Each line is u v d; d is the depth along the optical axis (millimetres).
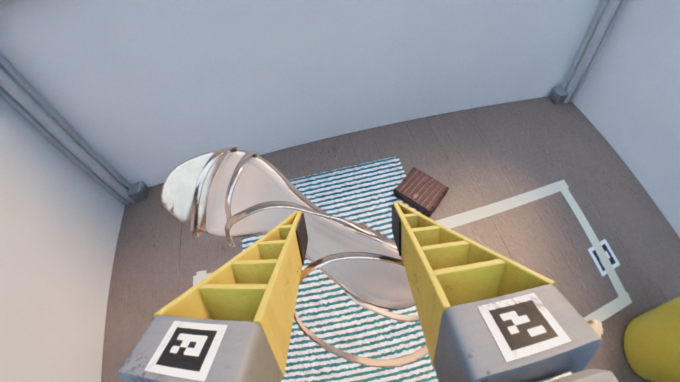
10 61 268
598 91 513
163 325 64
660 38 315
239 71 442
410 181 510
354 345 379
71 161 436
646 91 381
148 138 502
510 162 530
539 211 458
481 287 81
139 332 415
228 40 390
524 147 547
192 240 520
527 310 56
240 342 59
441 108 616
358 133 625
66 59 311
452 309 63
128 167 549
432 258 95
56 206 380
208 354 55
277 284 86
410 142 592
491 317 57
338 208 518
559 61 533
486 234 452
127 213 584
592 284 360
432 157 562
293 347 386
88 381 330
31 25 247
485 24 439
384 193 523
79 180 453
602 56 466
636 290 330
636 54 377
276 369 71
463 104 616
